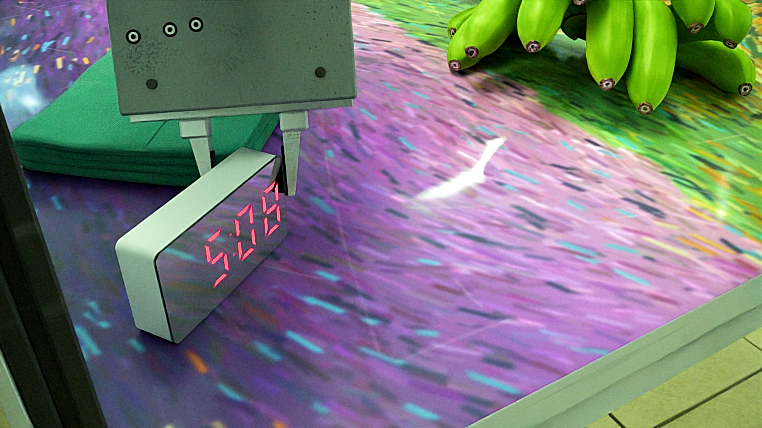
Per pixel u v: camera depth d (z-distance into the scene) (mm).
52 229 496
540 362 392
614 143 585
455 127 610
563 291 439
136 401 372
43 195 531
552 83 679
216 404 370
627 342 403
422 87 674
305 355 398
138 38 417
